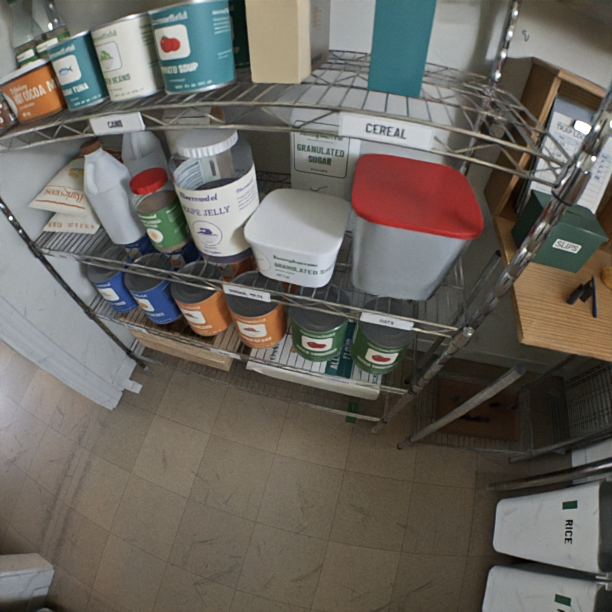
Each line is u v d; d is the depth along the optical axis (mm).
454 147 665
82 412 1258
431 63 489
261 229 520
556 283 526
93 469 1102
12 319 699
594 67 368
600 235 444
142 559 897
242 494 1098
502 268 933
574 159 231
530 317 477
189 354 1176
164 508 1039
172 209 562
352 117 275
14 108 340
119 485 1075
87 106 344
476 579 843
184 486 1103
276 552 962
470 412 1113
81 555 857
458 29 435
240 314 751
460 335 523
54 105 354
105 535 934
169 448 1195
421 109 612
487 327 1213
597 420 1014
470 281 1027
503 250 583
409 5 216
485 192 719
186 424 1264
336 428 1268
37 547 829
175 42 258
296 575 908
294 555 956
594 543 421
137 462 1145
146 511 1023
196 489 1099
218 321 873
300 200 570
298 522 1036
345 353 1114
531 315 479
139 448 1184
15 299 714
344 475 1148
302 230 518
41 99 332
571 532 516
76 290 982
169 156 888
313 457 1194
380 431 1256
